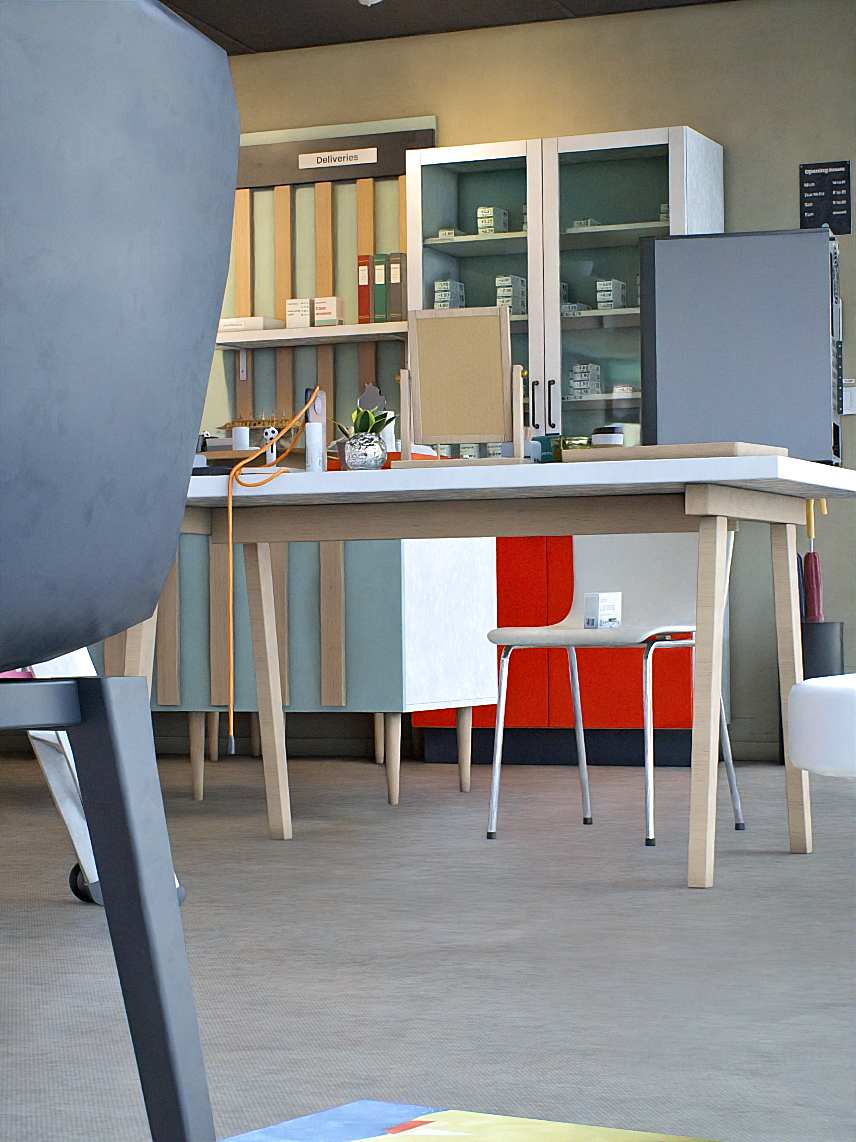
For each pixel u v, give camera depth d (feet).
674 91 27.874
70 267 4.882
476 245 27.842
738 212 27.572
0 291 4.743
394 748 21.551
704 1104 8.187
